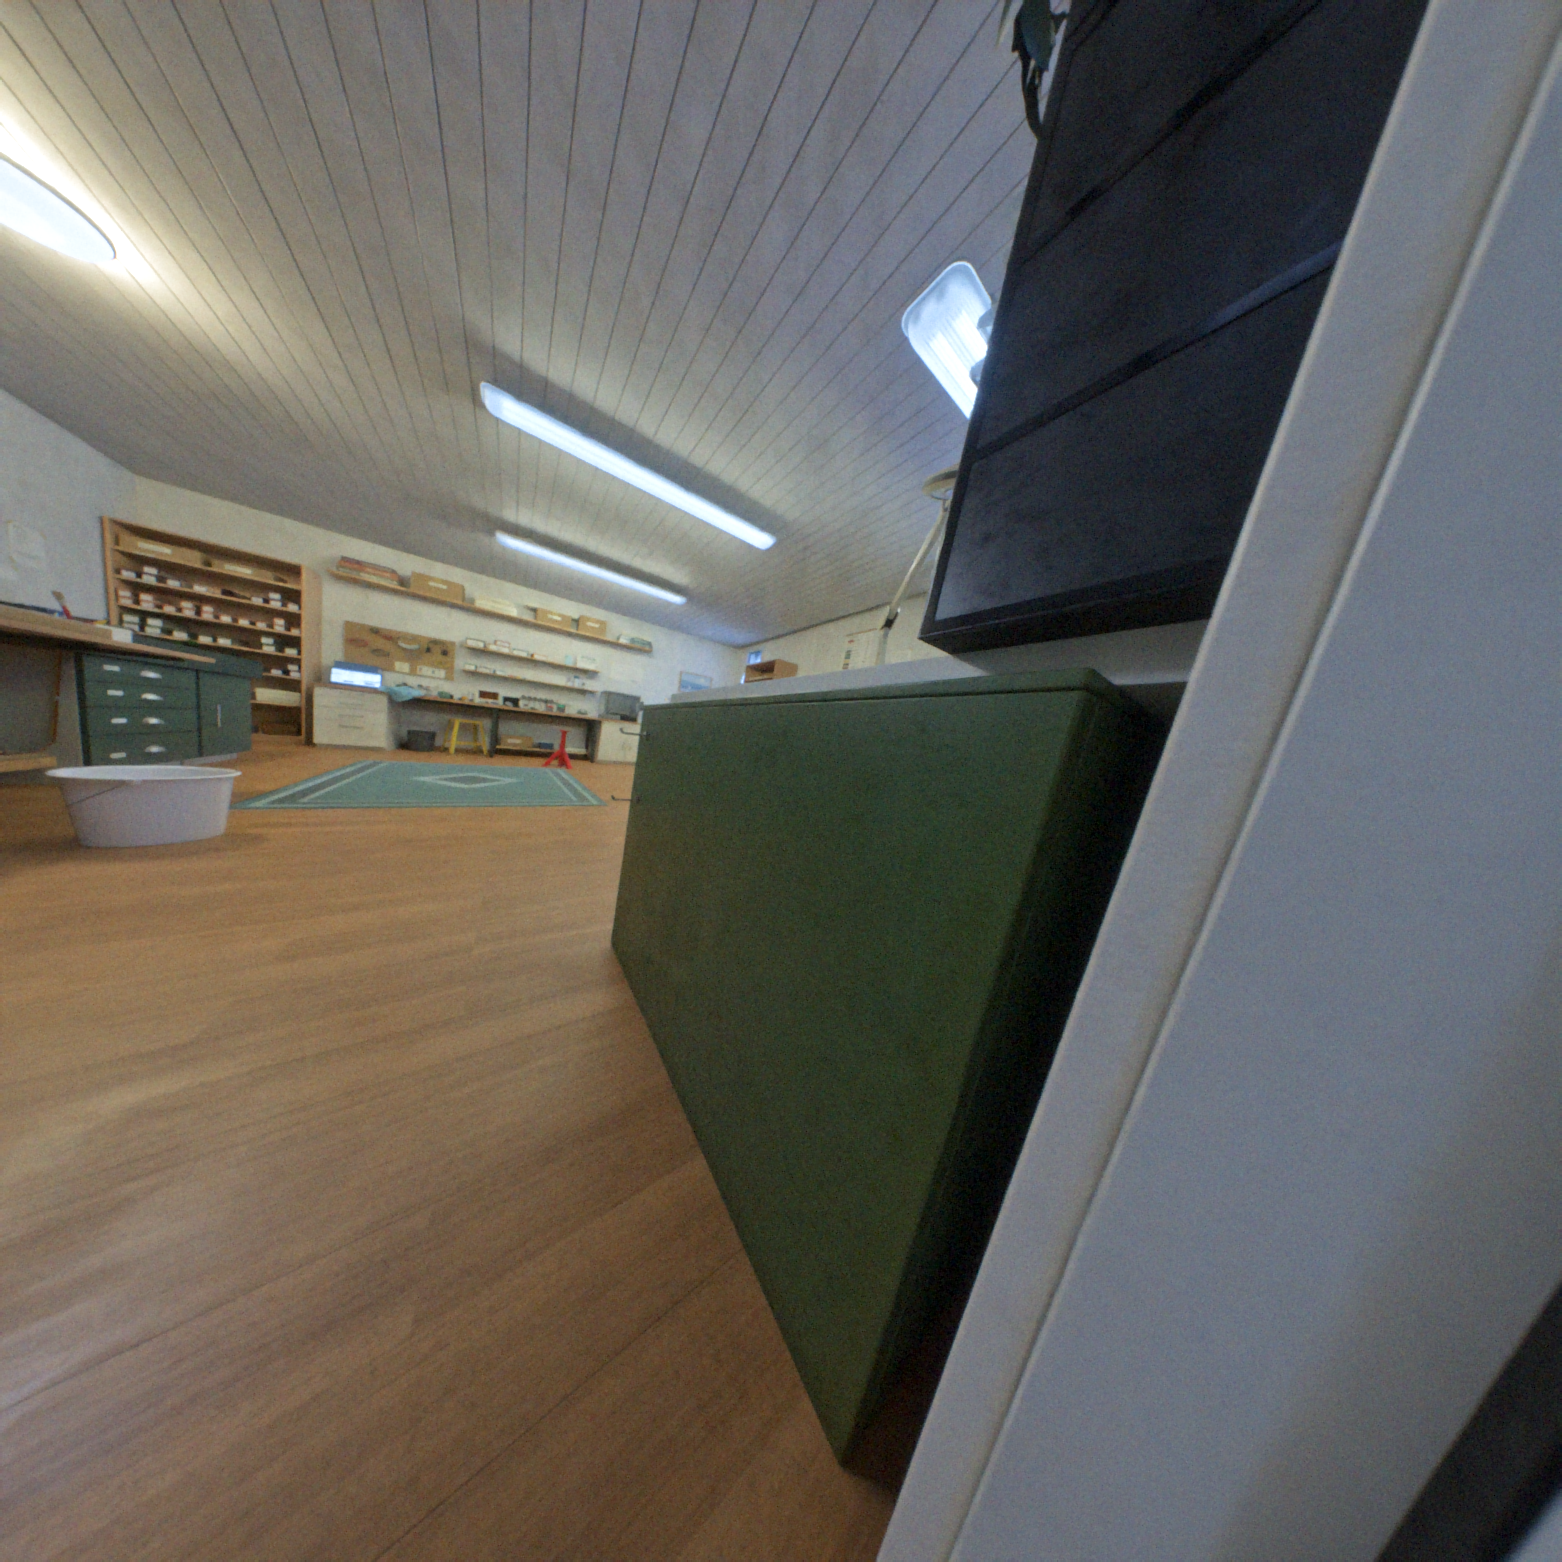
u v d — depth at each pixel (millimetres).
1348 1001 66
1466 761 59
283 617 3372
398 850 1198
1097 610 179
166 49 896
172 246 1305
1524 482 57
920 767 233
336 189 1110
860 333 1332
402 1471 230
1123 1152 87
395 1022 552
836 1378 253
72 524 2470
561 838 1511
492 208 1113
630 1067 522
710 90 868
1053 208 200
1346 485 72
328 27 845
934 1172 211
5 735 1386
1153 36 171
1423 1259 59
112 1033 486
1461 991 58
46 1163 352
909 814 237
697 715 519
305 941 709
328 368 1720
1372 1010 64
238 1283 295
